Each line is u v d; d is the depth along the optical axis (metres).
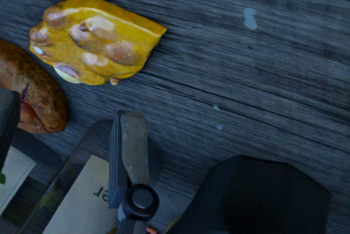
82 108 0.223
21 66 0.189
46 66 0.198
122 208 0.105
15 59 0.187
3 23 0.180
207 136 0.183
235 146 0.179
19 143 0.356
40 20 0.163
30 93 0.196
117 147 0.117
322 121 0.135
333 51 0.106
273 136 0.157
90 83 0.177
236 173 0.174
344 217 0.190
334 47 0.105
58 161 0.351
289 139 0.154
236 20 0.114
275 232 0.142
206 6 0.115
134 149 0.118
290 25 0.106
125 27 0.131
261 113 0.148
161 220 0.364
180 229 0.183
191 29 0.126
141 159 0.117
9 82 0.194
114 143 0.121
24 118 0.218
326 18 0.098
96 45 0.146
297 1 0.098
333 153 0.148
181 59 0.142
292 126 0.146
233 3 0.109
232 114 0.158
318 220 0.160
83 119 0.237
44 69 0.202
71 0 0.139
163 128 0.197
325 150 0.149
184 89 0.158
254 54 0.123
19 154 0.305
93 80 0.174
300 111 0.136
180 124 0.185
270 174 0.169
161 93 0.169
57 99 0.210
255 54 0.123
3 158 0.110
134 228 0.098
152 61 0.152
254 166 0.175
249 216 0.153
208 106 0.161
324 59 0.110
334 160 0.151
